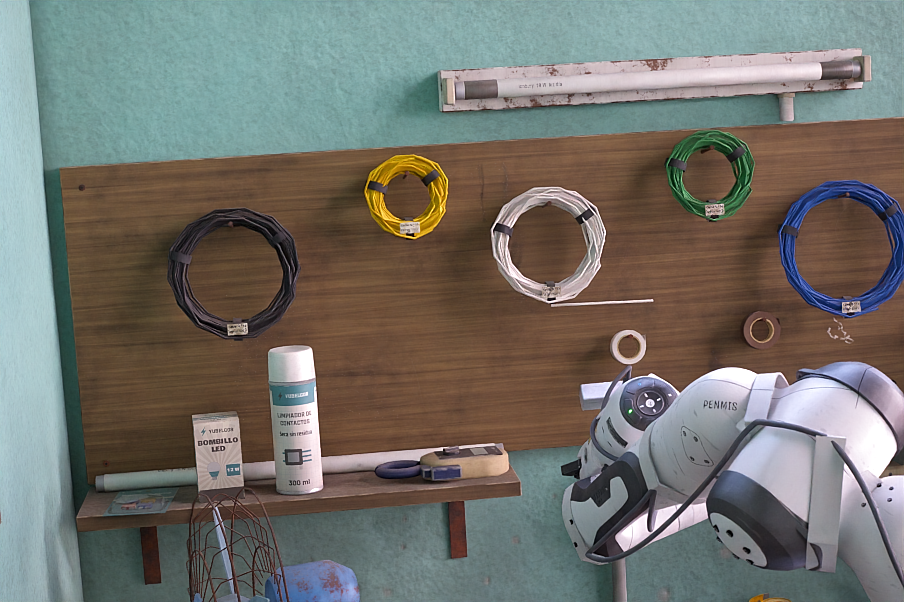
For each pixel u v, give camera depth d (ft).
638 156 7.520
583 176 7.503
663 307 7.631
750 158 7.582
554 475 7.743
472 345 7.551
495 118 7.478
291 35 7.320
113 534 7.537
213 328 7.216
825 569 4.651
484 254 7.499
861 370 4.722
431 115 7.442
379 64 7.384
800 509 4.543
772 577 7.942
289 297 7.241
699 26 7.529
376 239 7.432
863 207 7.678
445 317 7.518
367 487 7.192
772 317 7.567
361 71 7.379
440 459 7.229
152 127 7.305
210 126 7.334
